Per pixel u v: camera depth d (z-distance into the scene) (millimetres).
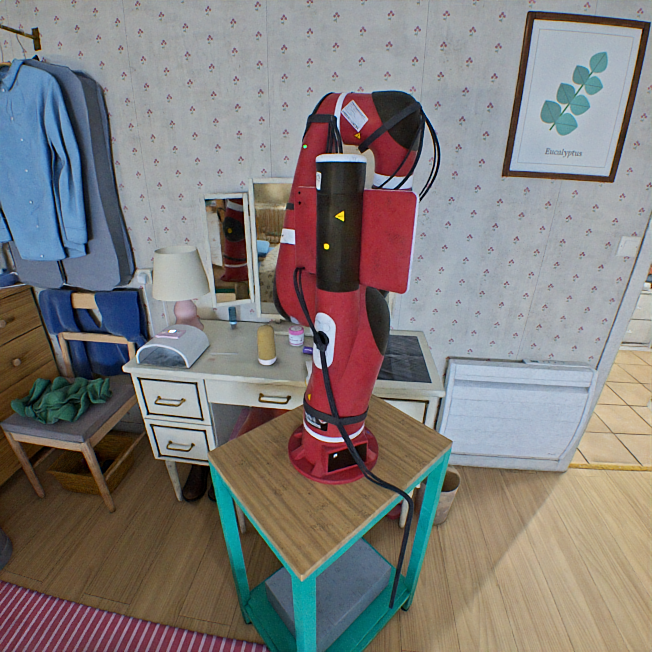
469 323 1409
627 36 940
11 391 1490
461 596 1151
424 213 1253
